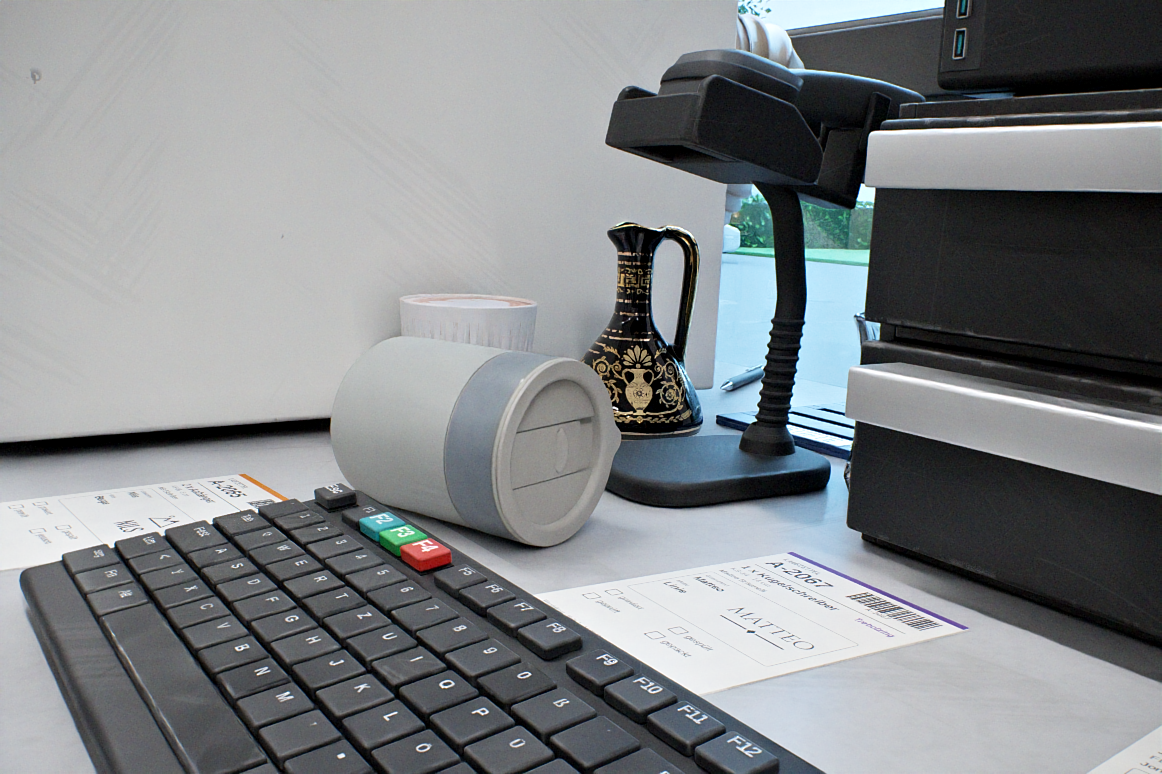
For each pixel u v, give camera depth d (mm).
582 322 833
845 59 1231
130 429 660
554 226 805
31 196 610
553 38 779
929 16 1145
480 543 521
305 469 644
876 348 519
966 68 498
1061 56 460
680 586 471
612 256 839
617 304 763
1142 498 416
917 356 499
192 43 644
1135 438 382
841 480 676
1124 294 417
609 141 633
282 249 694
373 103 712
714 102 571
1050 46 464
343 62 697
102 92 622
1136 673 403
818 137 657
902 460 510
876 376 476
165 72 639
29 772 302
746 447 675
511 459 492
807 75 636
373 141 716
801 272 663
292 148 687
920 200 493
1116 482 389
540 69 777
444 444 498
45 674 362
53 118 610
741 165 604
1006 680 392
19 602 423
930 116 505
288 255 697
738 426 816
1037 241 446
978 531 477
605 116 815
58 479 598
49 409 633
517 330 692
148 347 658
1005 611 461
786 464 646
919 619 445
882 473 520
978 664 405
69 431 641
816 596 466
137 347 654
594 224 825
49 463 631
